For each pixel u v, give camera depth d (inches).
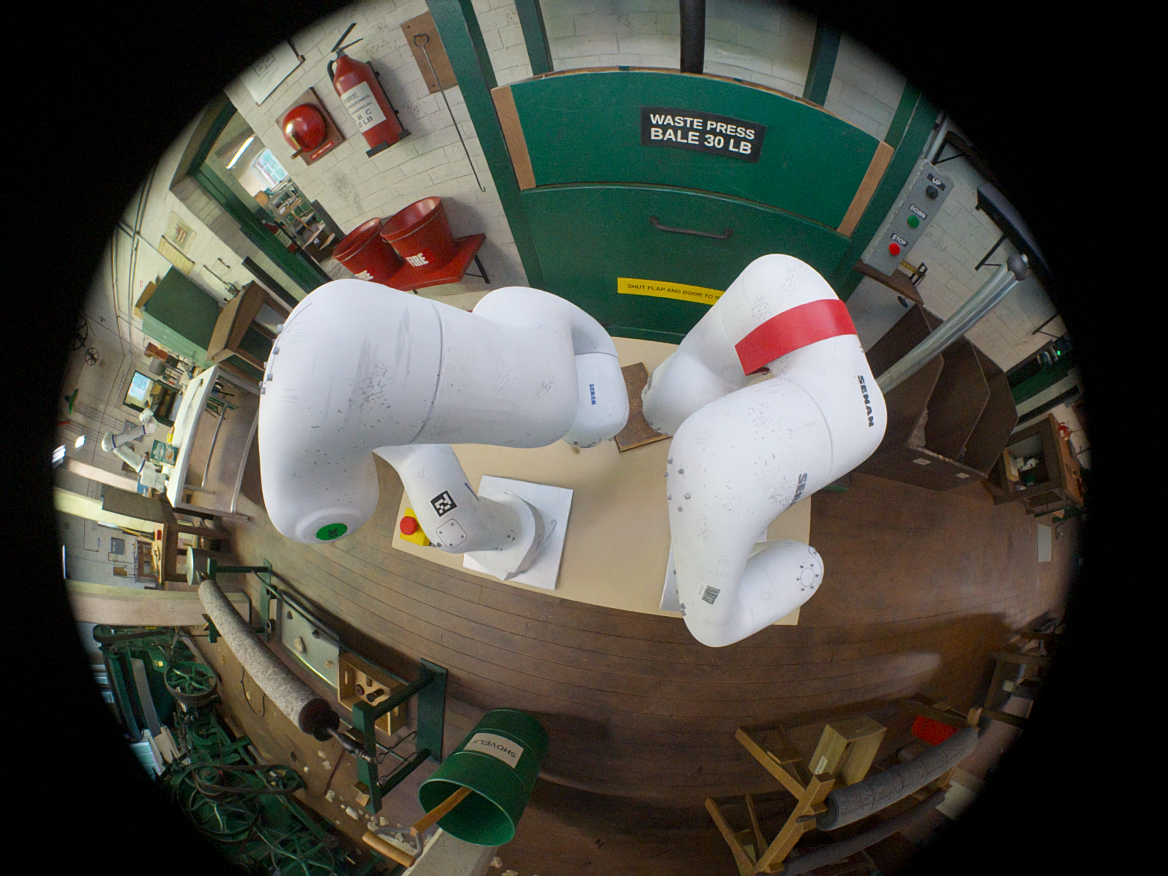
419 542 21.58
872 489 46.57
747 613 9.13
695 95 6.90
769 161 9.51
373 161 22.39
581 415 9.95
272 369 2.84
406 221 32.88
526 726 42.56
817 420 4.79
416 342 3.97
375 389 3.65
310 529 4.74
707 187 13.32
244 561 67.01
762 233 14.78
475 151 24.11
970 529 35.33
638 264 21.53
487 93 8.02
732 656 44.44
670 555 20.48
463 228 38.43
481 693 48.73
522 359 6.10
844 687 36.77
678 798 36.45
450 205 33.43
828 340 4.79
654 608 20.08
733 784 35.31
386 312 3.51
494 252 44.01
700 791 36.21
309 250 102.74
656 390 11.98
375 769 26.93
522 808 25.32
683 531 6.73
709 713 41.90
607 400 9.89
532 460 24.18
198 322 38.12
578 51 9.97
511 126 10.77
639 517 21.90
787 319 5.27
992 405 21.43
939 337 5.74
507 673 49.37
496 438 6.86
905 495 44.11
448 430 5.44
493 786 25.35
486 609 53.12
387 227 30.85
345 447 4.05
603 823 36.44
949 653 28.31
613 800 38.42
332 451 3.91
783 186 10.82
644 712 44.04
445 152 23.66
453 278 37.07
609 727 44.03
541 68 11.17
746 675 42.82
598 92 8.01
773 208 12.74
